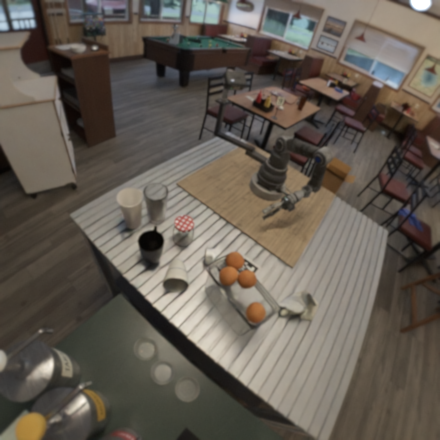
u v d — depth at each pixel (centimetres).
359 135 457.8
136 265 73.6
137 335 58.8
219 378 109.1
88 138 242.1
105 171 229.2
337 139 407.3
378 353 152.2
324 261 87.9
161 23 513.9
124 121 303.2
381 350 154.1
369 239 102.0
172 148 277.1
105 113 240.4
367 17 443.8
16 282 137.5
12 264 144.9
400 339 162.4
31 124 144.6
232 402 51.7
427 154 440.8
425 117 480.6
